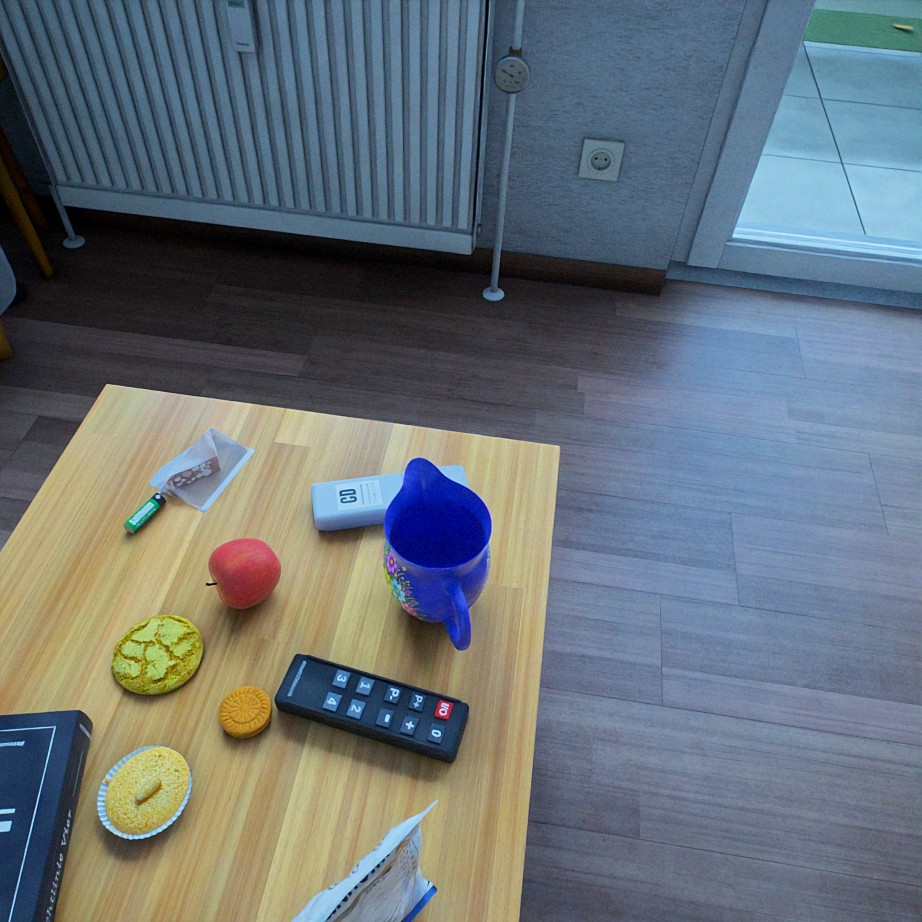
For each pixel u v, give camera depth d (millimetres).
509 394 1558
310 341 1636
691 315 1740
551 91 1485
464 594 692
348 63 1378
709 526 1367
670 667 1193
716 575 1303
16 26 1408
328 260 1818
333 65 1384
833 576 1310
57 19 1389
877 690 1182
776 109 1535
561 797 1064
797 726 1141
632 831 1039
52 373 1546
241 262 1800
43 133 1564
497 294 1746
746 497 1412
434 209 1563
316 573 786
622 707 1149
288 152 1522
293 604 762
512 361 1621
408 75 1378
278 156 1526
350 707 673
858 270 1762
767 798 1073
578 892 990
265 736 679
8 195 1593
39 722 643
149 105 1487
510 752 678
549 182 1626
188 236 1850
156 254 1808
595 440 1487
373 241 1640
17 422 1460
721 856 1024
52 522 813
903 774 1102
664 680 1179
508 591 781
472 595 703
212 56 1396
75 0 1365
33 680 703
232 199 1616
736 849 1030
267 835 628
